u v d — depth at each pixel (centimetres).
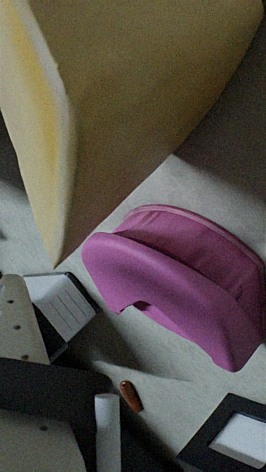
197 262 13.1
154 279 13.1
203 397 23.5
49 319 23.6
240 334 13.5
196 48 6.9
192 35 6.8
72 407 7.9
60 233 8.3
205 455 18.3
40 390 8.2
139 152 8.1
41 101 6.5
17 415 8.1
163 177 14.2
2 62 9.1
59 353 23.6
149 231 14.3
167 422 31.1
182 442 32.2
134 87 6.1
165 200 14.9
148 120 7.2
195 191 13.6
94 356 32.4
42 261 26.9
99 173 7.1
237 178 12.1
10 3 6.5
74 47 5.9
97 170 6.9
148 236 14.1
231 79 10.1
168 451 37.0
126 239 13.2
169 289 12.9
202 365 21.0
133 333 24.3
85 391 8.1
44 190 8.5
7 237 28.7
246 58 9.4
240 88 10.1
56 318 23.9
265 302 14.4
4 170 22.4
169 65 6.5
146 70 6.2
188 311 13.1
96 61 5.8
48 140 6.8
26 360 9.4
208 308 12.2
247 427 18.9
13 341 9.9
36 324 10.6
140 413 34.4
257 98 10.0
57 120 5.9
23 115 8.4
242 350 14.0
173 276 12.3
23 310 10.8
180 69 6.8
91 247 14.5
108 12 6.3
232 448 18.3
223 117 11.0
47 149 7.1
